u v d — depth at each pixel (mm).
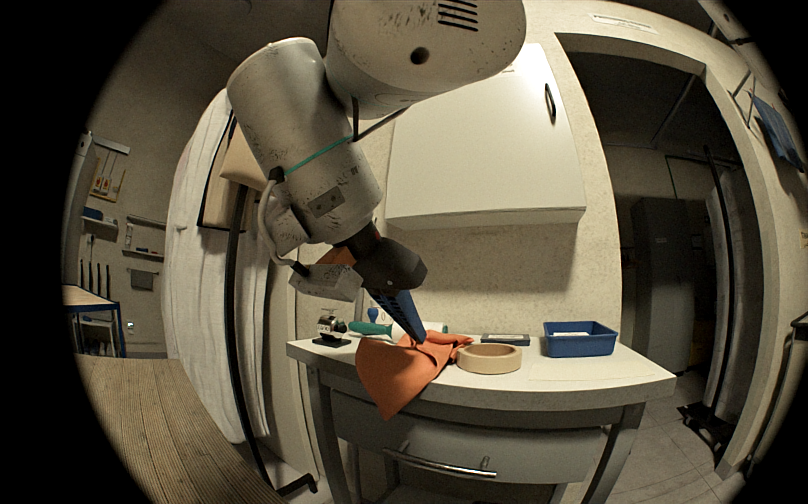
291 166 160
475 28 70
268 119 134
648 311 1720
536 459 240
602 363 288
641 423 990
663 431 779
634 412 199
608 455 204
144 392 80
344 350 394
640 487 442
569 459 223
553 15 660
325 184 179
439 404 303
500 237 644
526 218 570
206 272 555
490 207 534
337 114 172
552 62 644
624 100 2251
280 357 787
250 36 1322
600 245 547
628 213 2186
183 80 981
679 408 913
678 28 369
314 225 193
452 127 596
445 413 298
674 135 1937
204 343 515
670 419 859
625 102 2245
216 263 589
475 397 258
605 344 326
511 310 608
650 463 571
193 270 514
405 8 57
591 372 262
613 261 529
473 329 635
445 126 603
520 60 554
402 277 247
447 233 696
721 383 505
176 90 952
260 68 108
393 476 560
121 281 700
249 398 596
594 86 2374
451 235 691
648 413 1072
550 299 578
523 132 528
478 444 272
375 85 103
